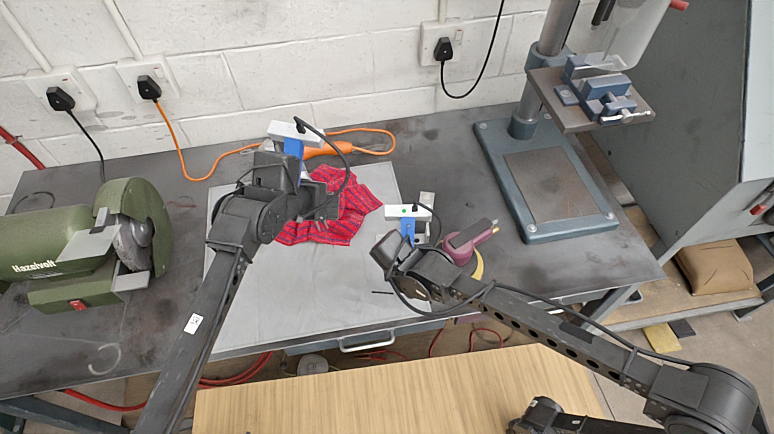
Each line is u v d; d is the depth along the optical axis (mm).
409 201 1169
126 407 1407
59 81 1039
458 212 1143
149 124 1238
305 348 1063
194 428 955
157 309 1000
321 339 947
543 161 1192
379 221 1130
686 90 971
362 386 999
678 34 968
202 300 513
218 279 524
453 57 1185
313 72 1194
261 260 1069
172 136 1208
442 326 1110
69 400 1745
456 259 959
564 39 1015
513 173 1169
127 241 869
